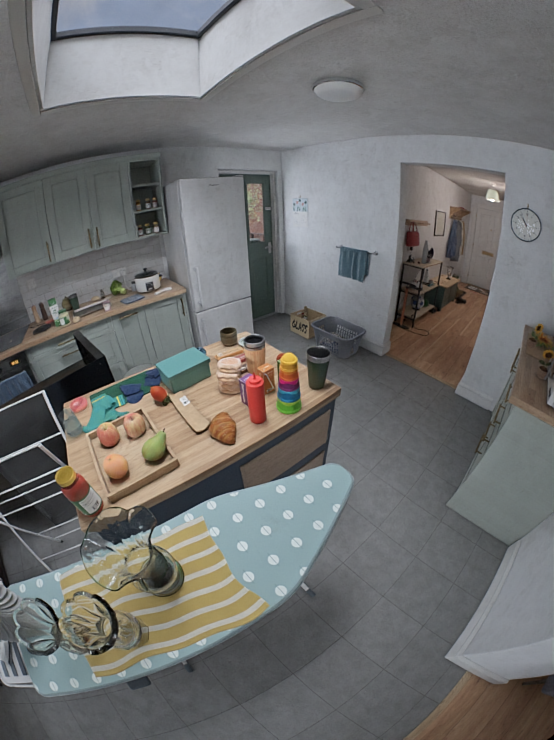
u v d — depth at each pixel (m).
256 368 1.037
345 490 0.665
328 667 0.616
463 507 1.190
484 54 0.320
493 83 0.475
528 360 1.069
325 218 2.774
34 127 0.720
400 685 0.444
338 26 0.421
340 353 2.812
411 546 1.127
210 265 2.229
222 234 2.173
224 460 0.745
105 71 0.666
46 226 1.493
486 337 1.826
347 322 3.016
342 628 0.794
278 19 0.482
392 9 0.275
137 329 2.156
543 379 0.908
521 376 0.960
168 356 2.454
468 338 3.135
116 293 2.288
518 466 0.869
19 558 0.875
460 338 3.142
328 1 0.330
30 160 1.124
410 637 0.670
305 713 0.396
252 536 0.564
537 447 0.775
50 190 1.385
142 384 1.065
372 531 1.257
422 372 2.544
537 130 0.657
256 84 0.961
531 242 1.245
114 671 0.213
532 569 0.533
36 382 1.649
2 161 0.877
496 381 1.839
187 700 0.437
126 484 0.615
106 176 1.637
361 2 0.272
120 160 1.633
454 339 3.123
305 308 3.375
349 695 0.458
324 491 0.669
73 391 1.176
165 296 2.161
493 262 4.793
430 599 0.824
